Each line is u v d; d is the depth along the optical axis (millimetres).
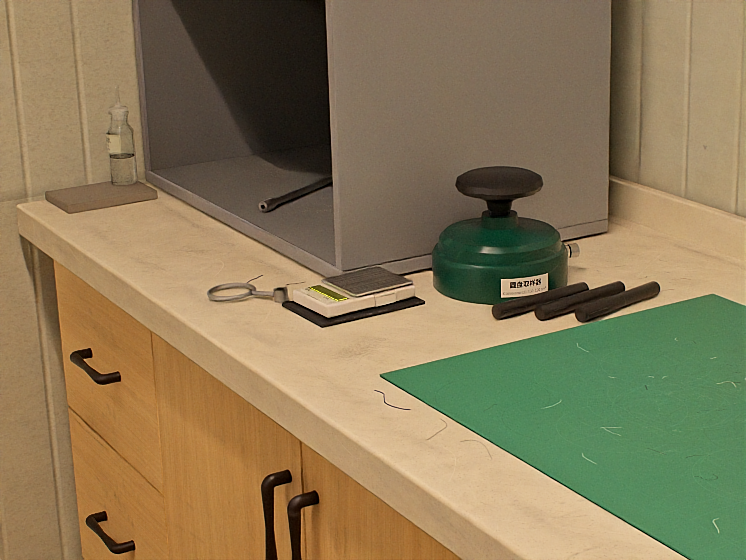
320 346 1722
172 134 2414
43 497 2518
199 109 2426
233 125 2461
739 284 1879
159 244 2115
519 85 1960
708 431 1465
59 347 2466
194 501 1972
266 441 1737
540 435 1468
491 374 1619
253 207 2191
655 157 2108
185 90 2406
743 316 1762
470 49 1911
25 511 2509
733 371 1606
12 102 2330
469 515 1325
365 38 1835
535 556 1251
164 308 1869
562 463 1408
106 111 2406
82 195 2319
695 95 2016
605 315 1789
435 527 1375
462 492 1365
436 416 1527
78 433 2360
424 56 1881
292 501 1633
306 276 1961
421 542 1459
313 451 1633
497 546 1288
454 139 1933
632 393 1559
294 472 1685
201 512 1958
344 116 1848
